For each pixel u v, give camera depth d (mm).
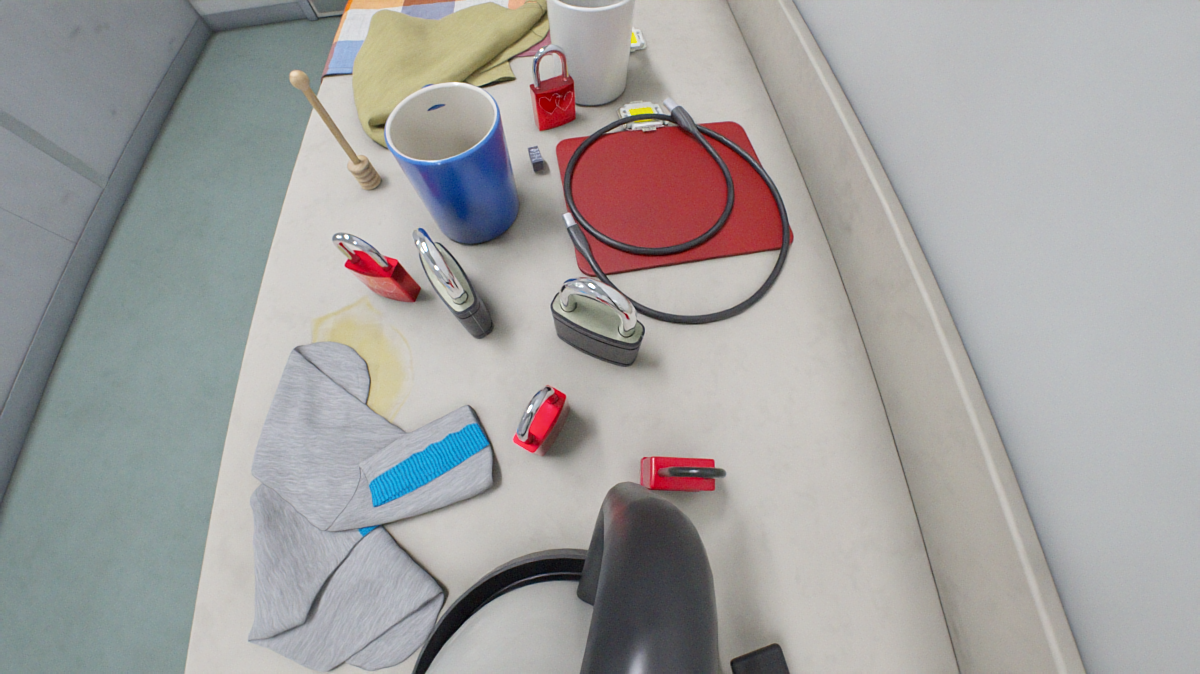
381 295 299
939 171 225
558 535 243
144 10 1506
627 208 329
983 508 197
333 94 390
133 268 1314
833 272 315
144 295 1273
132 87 1464
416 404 272
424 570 234
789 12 337
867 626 223
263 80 1693
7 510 1001
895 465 259
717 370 283
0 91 1055
